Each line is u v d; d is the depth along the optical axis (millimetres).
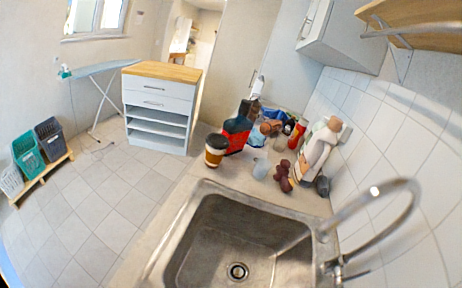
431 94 180
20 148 433
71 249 438
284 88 1408
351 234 337
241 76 2088
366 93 526
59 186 736
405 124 277
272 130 846
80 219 673
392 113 345
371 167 387
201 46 5177
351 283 208
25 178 418
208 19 4653
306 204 506
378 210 282
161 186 1321
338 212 178
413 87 256
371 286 145
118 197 1029
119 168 1275
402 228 172
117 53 1552
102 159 1254
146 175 1354
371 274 173
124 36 1497
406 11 136
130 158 1440
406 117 277
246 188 508
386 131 360
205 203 461
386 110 379
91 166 1117
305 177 568
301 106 1439
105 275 462
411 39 210
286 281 342
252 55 1921
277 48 1258
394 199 242
